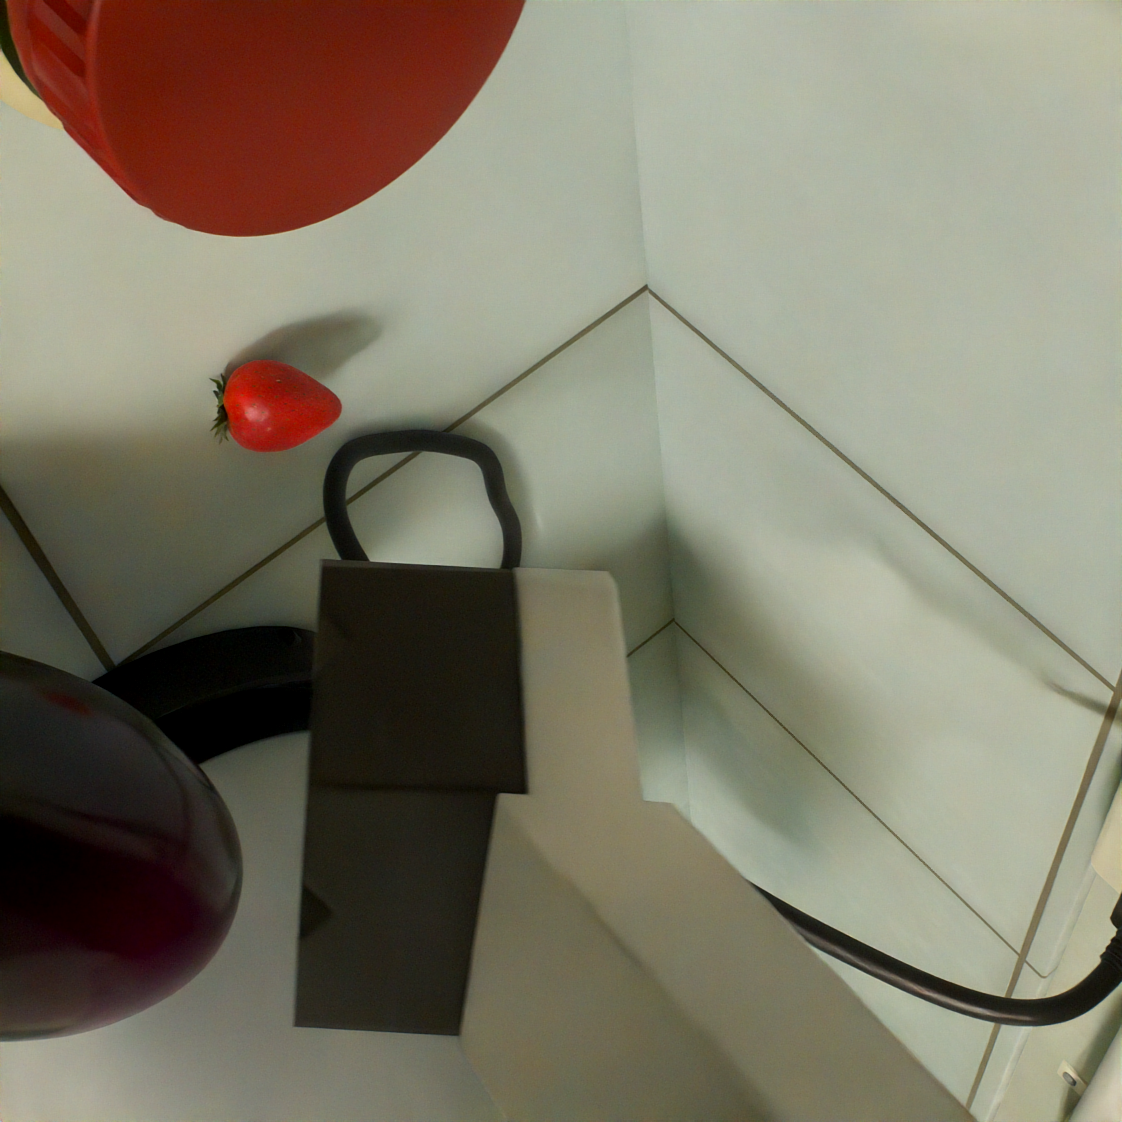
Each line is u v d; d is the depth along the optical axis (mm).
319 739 81
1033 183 366
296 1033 454
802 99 414
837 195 427
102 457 437
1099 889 581
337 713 82
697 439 585
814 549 564
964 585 498
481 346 510
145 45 226
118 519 456
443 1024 91
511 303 506
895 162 400
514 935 82
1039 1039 713
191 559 487
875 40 379
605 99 474
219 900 402
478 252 481
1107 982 404
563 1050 81
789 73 412
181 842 389
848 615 575
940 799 608
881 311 444
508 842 80
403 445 506
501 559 596
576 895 76
